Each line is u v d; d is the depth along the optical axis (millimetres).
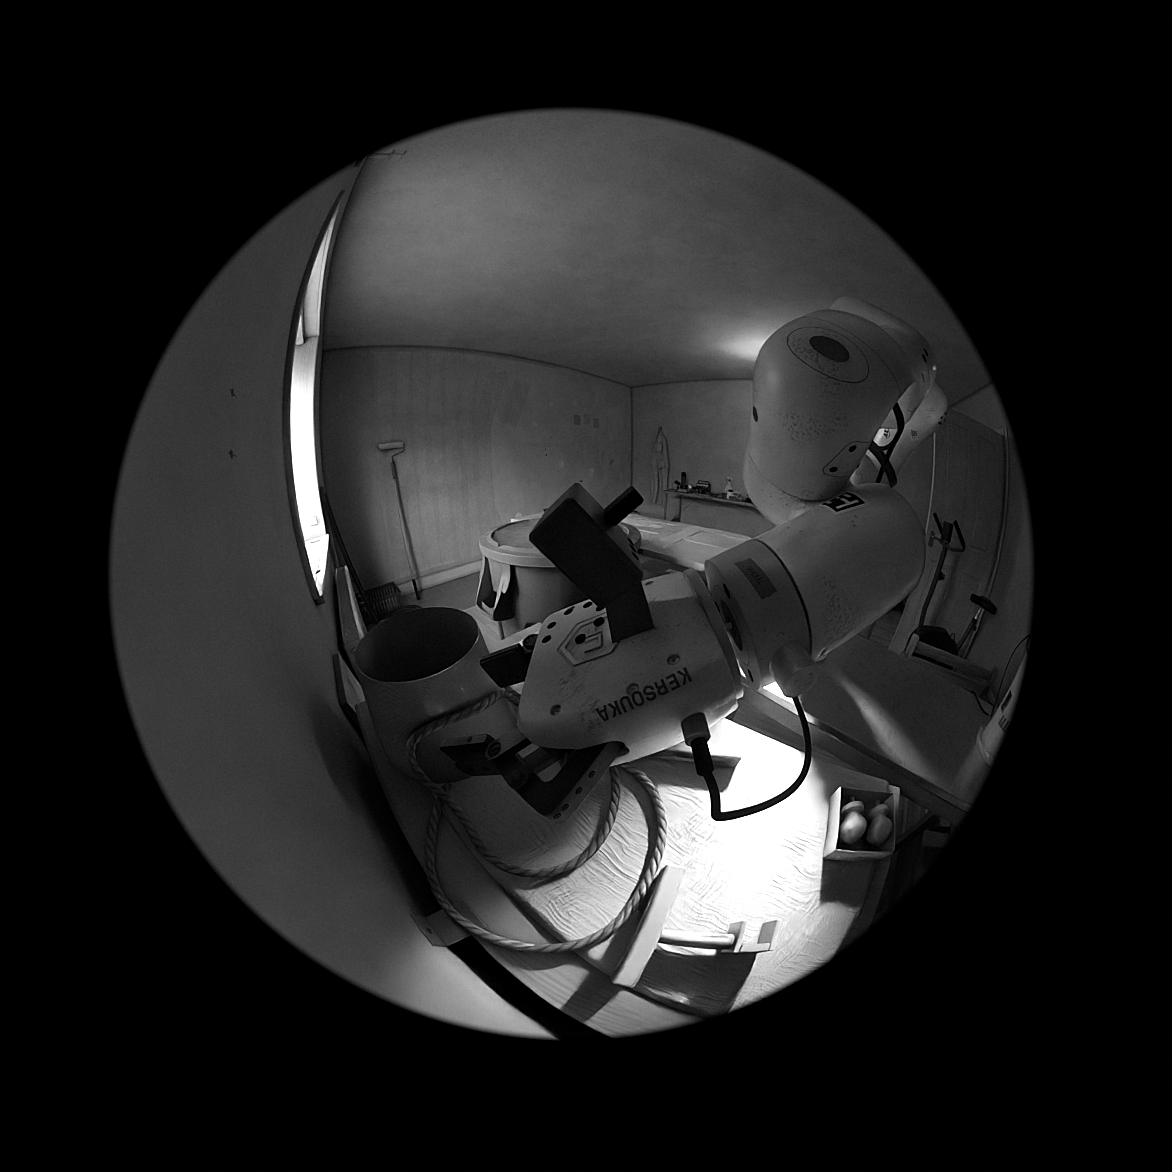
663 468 4223
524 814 261
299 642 294
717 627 110
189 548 67
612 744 114
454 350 2238
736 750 297
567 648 153
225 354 67
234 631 115
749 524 3583
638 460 4595
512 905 153
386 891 111
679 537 1665
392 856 187
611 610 126
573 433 3652
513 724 386
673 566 2522
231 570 129
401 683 252
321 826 106
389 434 2122
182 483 55
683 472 3945
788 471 123
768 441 121
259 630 165
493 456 2959
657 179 339
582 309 1692
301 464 997
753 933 82
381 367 1828
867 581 86
